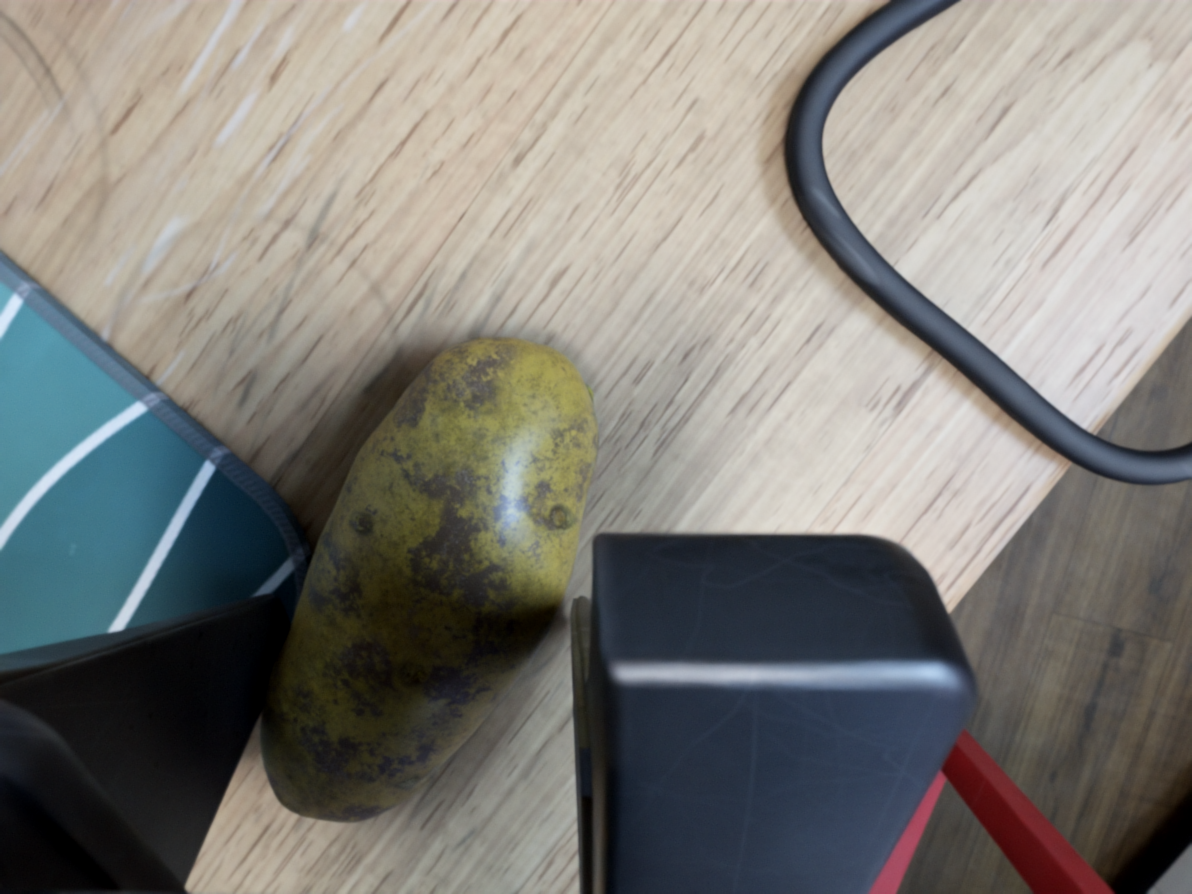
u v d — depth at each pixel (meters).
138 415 0.158
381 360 0.160
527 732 0.169
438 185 0.156
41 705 0.090
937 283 0.157
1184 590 1.079
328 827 0.173
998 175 0.154
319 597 0.135
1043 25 0.150
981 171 0.154
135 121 0.155
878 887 0.915
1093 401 0.159
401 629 0.130
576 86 0.153
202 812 0.127
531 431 0.132
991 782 0.764
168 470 0.159
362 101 0.154
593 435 0.143
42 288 0.159
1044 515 1.069
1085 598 1.082
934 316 0.149
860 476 0.161
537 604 0.137
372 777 0.138
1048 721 1.104
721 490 0.162
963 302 0.157
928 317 0.149
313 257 0.158
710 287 0.157
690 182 0.155
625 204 0.156
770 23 0.151
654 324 0.158
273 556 0.161
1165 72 0.151
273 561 0.161
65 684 0.094
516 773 0.170
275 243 0.158
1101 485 1.063
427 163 0.155
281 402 0.162
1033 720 1.105
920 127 0.153
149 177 0.157
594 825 0.062
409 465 0.131
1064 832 1.124
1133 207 0.154
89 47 0.154
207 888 0.175
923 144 0.153
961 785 0.805
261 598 0.148
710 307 0.158
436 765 0.144
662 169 0.155
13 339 0.157
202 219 0.157
